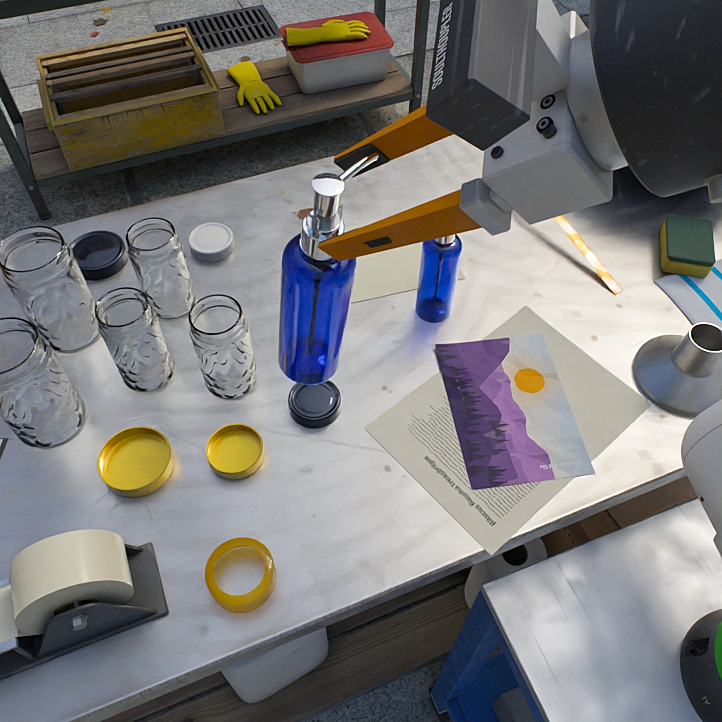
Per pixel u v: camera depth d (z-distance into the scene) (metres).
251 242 1.014
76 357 0.887
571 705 0.735
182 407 0.843
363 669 1.270
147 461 0.795
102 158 2.167
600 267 0.973
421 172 1.112
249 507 0.765
